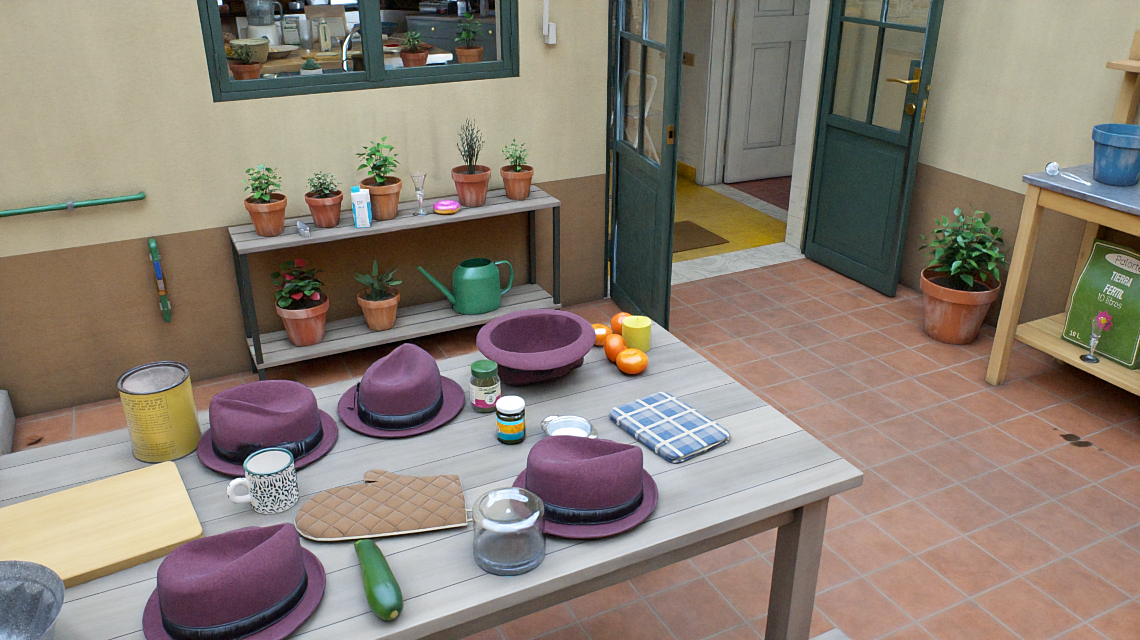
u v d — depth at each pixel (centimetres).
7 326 317.8
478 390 186.2
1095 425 326.1
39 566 130.1
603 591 247.2
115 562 143.1
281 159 338.9
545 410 189.8
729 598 244.7
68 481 166.4
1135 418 330.5
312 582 141.1
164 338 344.2
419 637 134.4
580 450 160.4
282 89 330.6
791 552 177.1
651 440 175.9
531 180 389.8
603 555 147.4
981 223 372.1
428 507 155.3
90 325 330.3
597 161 401.1
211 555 135.0
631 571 159.0
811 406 338.5
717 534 156.3
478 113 367.3
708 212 552.5
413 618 134.4
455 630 145.4
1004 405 339.1
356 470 169.6
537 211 396.8
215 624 127.7
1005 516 277.5
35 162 302.8
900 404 339.8
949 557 260.1
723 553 261.7
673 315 413.6
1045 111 360.3
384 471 164.8
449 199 369.5
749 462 172.0
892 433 321.2
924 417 331.2
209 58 315.8
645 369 206.5
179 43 308.9
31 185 304.8
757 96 590.8
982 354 377.7
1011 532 270.4
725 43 569.3
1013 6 364.3
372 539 151.1
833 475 168.1
